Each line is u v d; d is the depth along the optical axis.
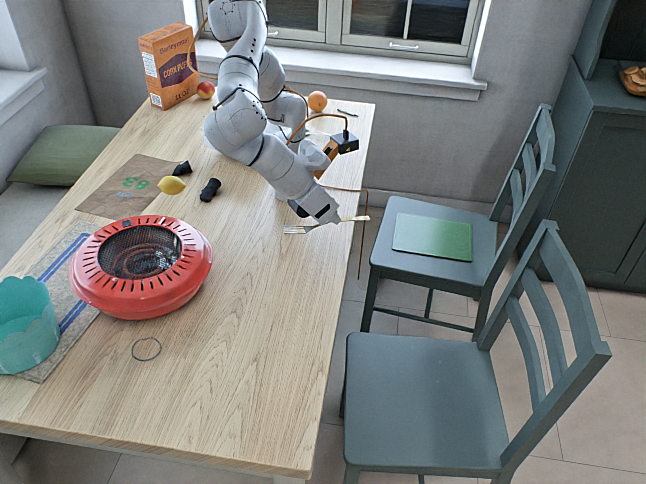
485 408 1.492
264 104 1.393
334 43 2.486
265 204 1.634
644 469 1.853
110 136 2.224
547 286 2.486
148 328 1.270
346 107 2.104
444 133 2.541
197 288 1.327
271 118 1.467
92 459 1.804
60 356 1.198
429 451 1.393
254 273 1.417
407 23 2.388
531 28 2.172
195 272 1.281
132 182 1.688
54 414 1.099
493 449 1.404
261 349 1.238
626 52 2.149
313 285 1.394
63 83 2.475
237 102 0.858
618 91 1.963
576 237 2.290
